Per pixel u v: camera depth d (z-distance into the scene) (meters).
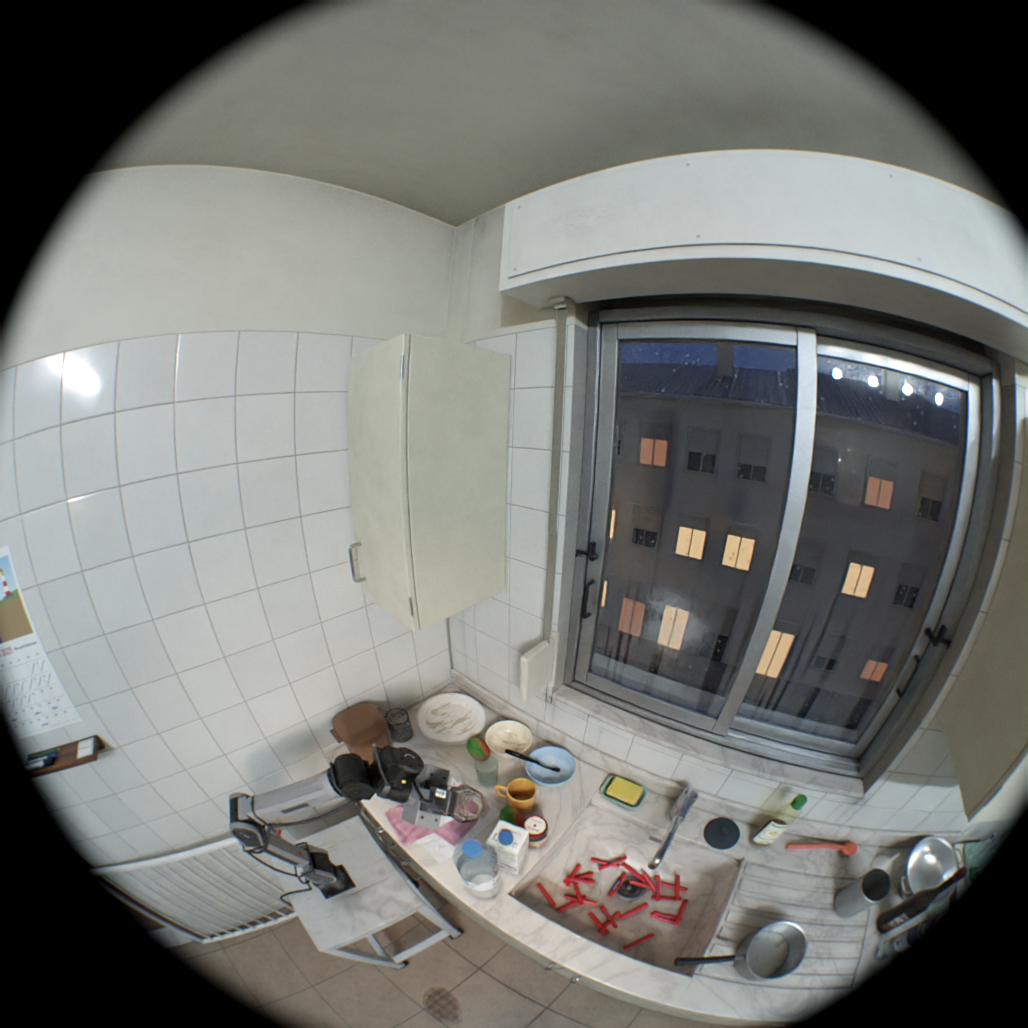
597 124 0.369
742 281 0.421
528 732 0.979
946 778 0.223
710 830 0.600
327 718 0.819
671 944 0.351
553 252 0.520
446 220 0.786
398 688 1.047
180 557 0.466
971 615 0.270
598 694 0.929
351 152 0.386
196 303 0.370
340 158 0.395
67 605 0.203
